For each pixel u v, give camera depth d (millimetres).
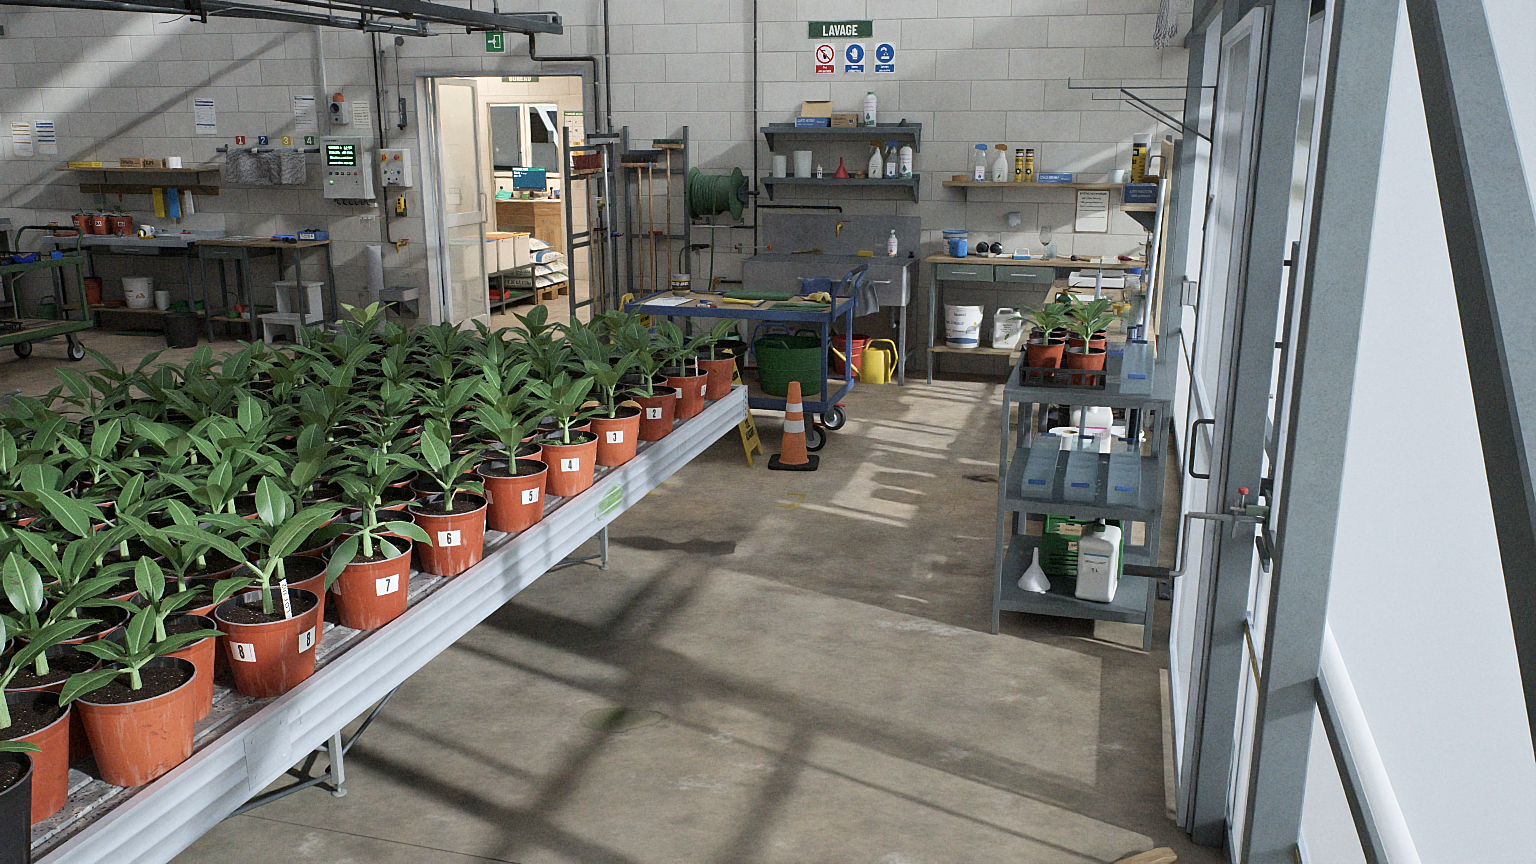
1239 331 2938
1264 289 2868
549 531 3336
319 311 10515
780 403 6963
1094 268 8777
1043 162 8743
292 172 10276
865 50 8896
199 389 3778
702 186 9128
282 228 10595
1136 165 5321
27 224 11333
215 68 10400
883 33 8833
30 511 3015
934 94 8837
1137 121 8508
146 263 11072
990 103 8746
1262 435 2947
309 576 2594
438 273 10436
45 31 10777
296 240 10150
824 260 9252
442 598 2813
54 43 10781
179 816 2047
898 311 9289
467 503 3082
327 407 3666
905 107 8915
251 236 10622
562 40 9504
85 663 2177
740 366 7187
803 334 9538
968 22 8656
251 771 2213
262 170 10366
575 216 14439
